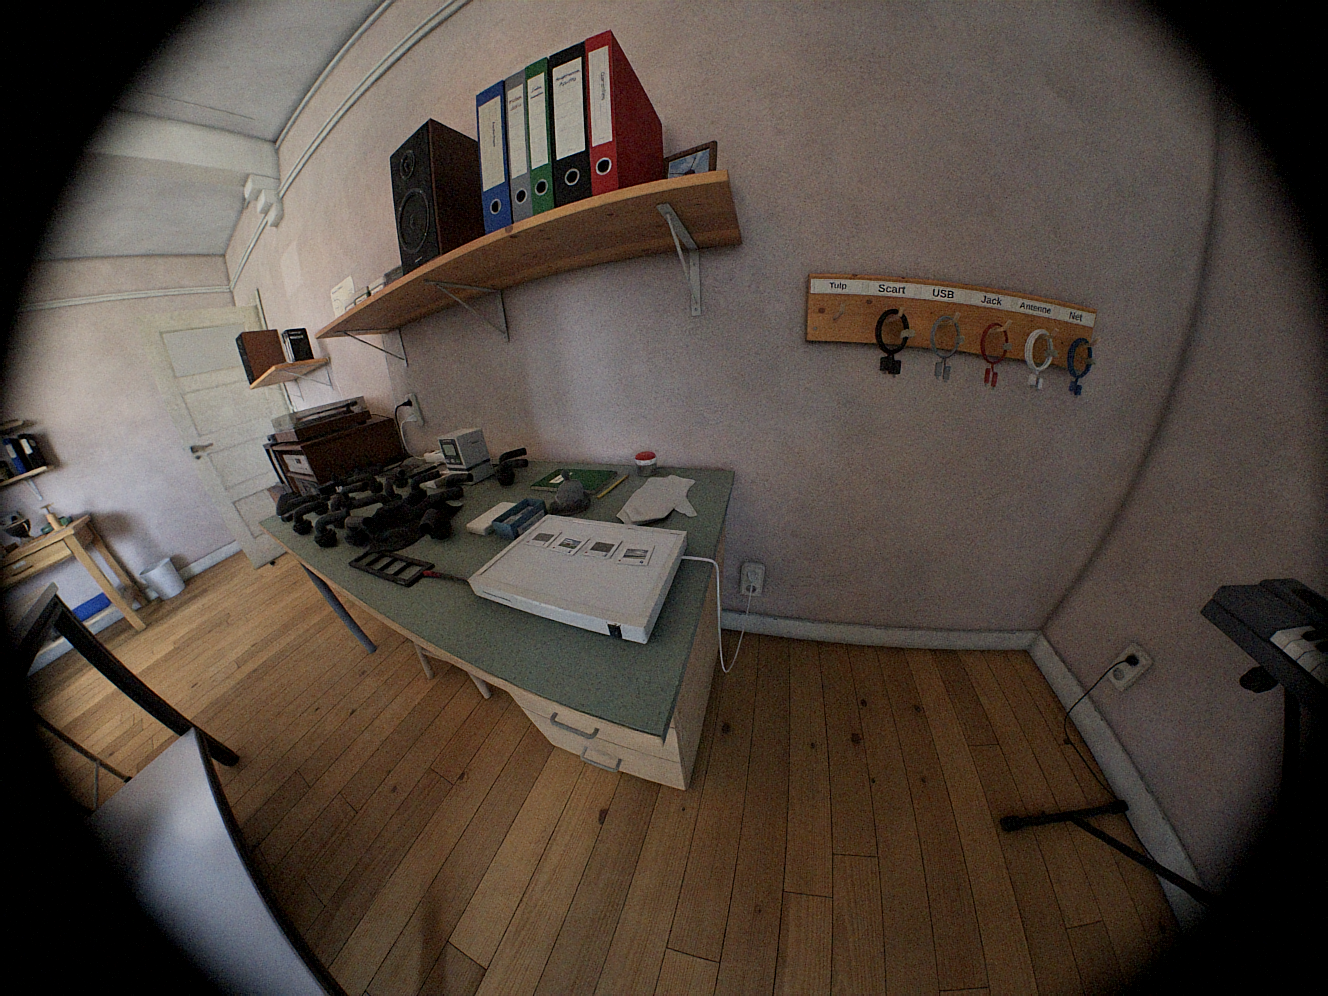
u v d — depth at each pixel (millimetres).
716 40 380
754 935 335
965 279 497
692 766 672
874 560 874
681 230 518
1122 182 250
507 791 612
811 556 929
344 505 680
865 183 473
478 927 314
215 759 364
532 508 592
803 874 434
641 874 459
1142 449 463
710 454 868
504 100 334
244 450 1304
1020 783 466
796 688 902
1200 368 289
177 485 1108
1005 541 717
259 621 989
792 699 868
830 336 632
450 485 719
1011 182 365
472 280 654
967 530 743
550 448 1014
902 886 363
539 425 983
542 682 287
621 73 313
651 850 509
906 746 662
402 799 529
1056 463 581
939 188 428
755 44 370
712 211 444
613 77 298
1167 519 395
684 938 339
